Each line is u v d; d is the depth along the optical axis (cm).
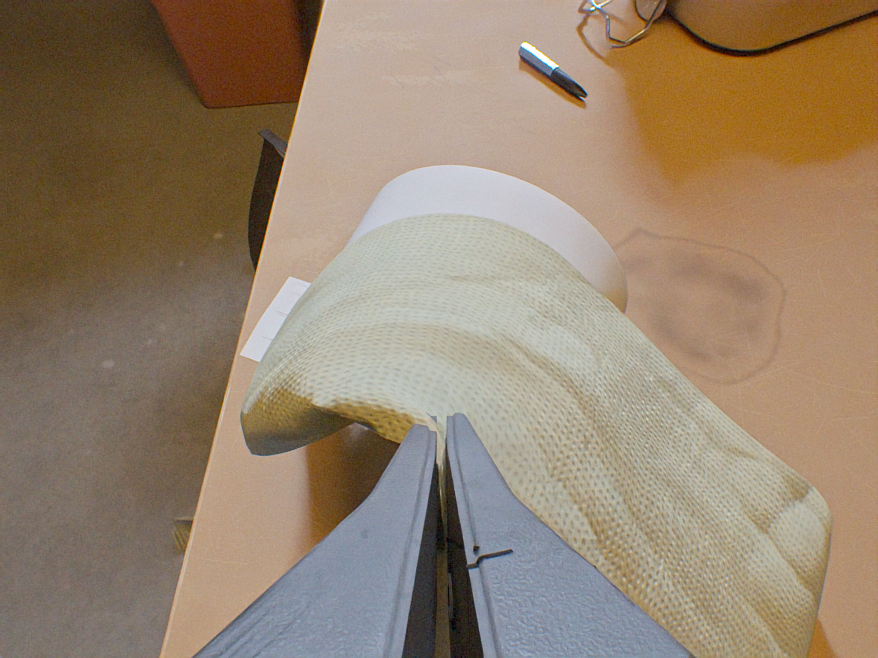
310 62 37.0
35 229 143.1
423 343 12.3
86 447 115.1
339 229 30.1
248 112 162.5
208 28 144.2
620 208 30.5
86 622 99.6
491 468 8.2
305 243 29.7
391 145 33.1
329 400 10.8
